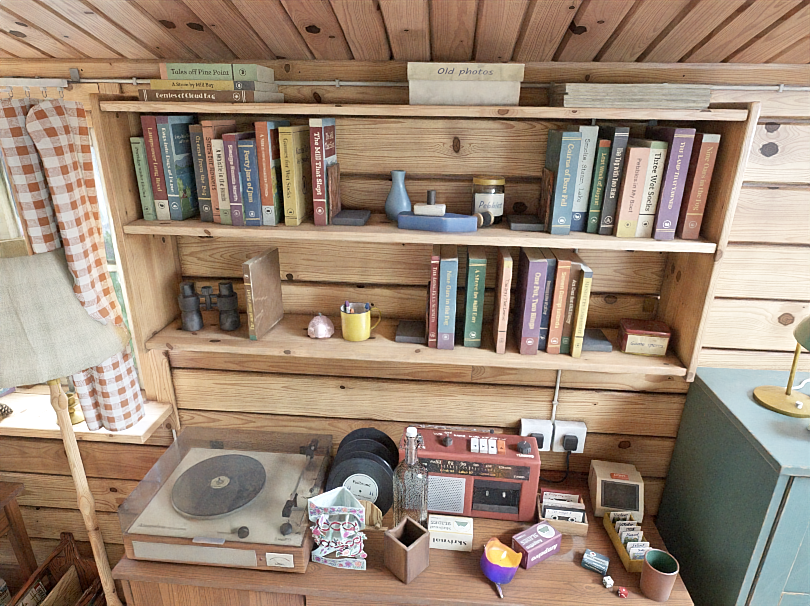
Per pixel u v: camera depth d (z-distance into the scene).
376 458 1.296
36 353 1.054
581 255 1.257
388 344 1.207
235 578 1.145
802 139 1.125
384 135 1.193
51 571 1.710
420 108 0.967
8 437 1.623
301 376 1.453
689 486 1.315
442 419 1.459
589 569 1.180
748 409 1.129
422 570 1.169
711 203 1.042
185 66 0.989
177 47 1.091
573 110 0.947
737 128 0.959
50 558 1.579
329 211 1.119
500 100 0.981
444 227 1.072
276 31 0.997
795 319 1.272
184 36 1.035
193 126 1.069
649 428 1.415
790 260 1.221
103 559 1.430
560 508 1.266
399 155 1.207
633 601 1.105
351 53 1.115
